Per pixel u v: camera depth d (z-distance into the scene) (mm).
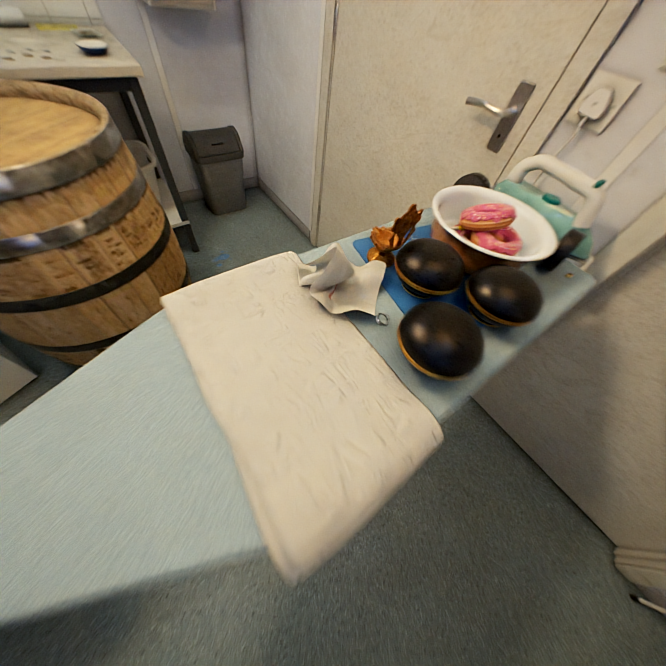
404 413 342
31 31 1067
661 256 644
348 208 1431
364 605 881
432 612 891
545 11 595
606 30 532
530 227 537
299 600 870
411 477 1116
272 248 1824
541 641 882
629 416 836
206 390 334
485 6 671
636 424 830
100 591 230
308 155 1517
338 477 293
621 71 546
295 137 1546
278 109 1565
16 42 975
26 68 864
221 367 353
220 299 413
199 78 1565
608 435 909
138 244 840
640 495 907
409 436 323
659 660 890
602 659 875
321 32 1094
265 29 1365
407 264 424
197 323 387
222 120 1777
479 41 708
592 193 558
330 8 1004
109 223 742
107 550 244
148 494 271
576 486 1088
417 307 369
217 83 1628
